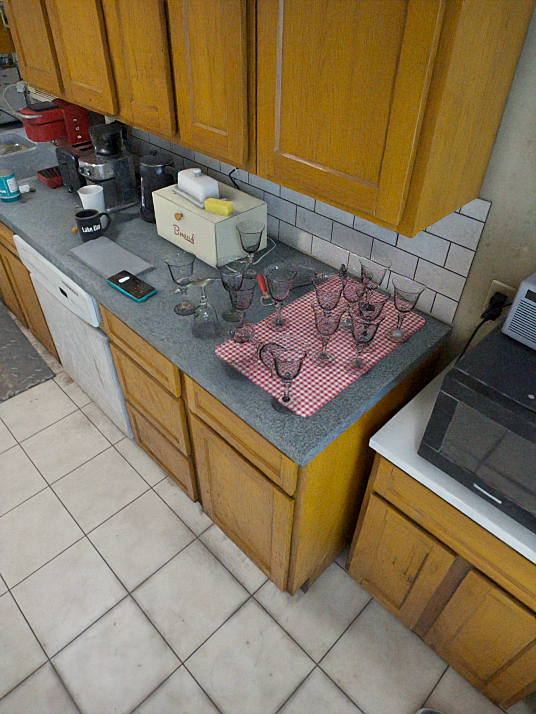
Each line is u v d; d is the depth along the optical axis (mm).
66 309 1821
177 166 1956
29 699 1420
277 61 977
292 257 1626
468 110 891
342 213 1452
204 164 1823
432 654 1537
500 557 1039
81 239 1675
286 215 1632
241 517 1523
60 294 1744
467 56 796
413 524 1212
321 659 1525
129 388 1744
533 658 1103
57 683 1455
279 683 1471
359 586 1703
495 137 1041
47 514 1893
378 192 950
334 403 1123
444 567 1192
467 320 1319
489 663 1257
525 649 1115
